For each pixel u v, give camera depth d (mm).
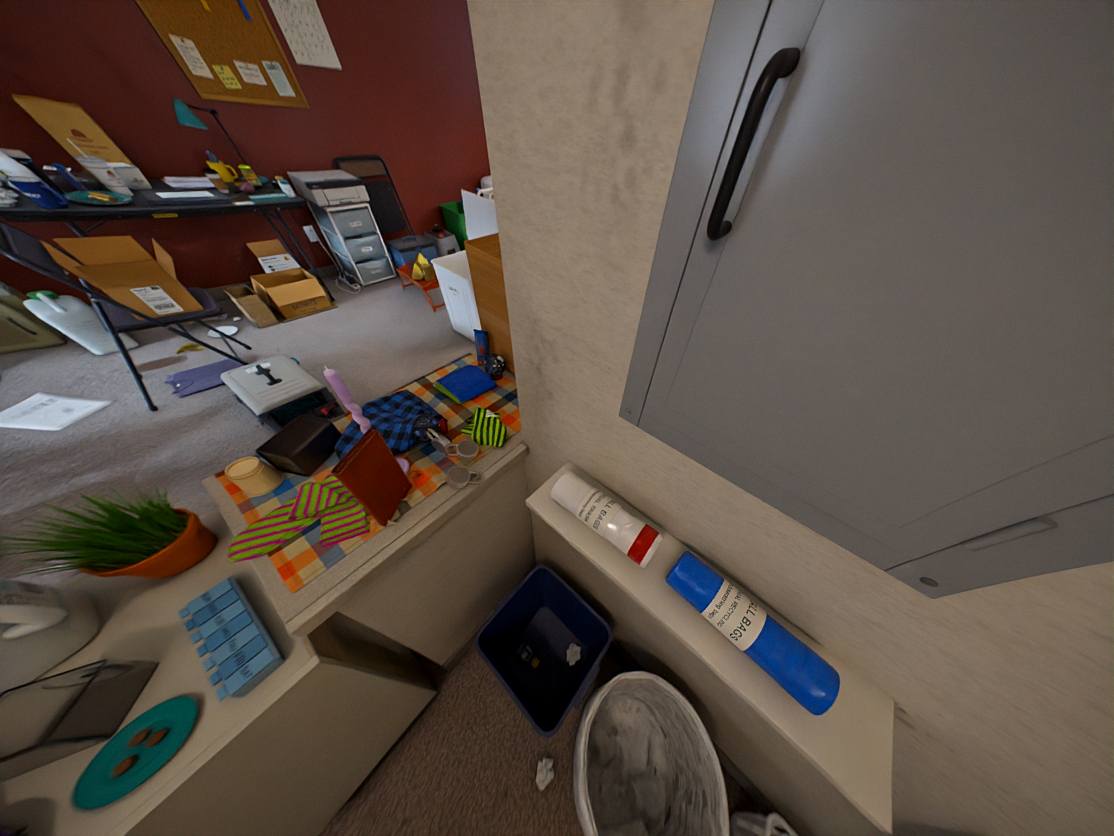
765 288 273
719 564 543
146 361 2310
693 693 975
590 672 934
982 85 181
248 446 1878
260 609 635
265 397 1738
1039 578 285
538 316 497
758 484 395
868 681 470
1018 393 225
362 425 602
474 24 332
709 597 470
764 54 215
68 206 1976
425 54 3125
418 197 3558
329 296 3046
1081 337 202
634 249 338
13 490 1687
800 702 425
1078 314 198
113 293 1756
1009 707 367
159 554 621
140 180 2265
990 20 174
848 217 224
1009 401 229
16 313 2234
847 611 424
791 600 479
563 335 483
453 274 2291
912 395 254
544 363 555
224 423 1983
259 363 1916
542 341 525
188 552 661
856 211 221
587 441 602
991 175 190
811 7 199
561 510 612
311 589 566
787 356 290
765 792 1002
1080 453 227
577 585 1186
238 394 1769
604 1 260
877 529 329
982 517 274
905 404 259
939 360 235
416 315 2914
